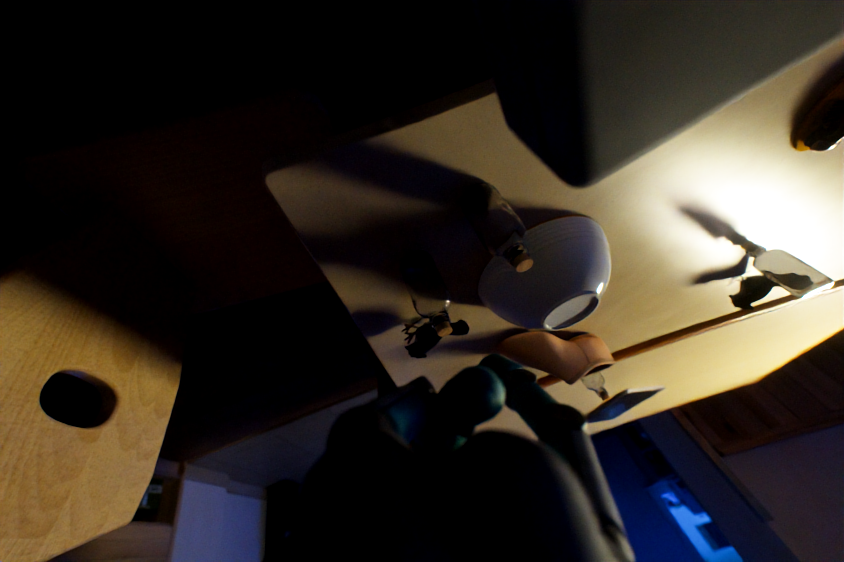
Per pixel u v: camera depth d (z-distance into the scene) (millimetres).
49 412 1579
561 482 97
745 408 1902
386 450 104
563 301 414
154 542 1940
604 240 436
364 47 636
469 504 95
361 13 603
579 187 173
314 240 344
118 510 505
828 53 366
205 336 1506
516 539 88
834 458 1761
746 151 436
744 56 142
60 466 444
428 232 380
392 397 146
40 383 435
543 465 99
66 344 467
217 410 1964
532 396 203
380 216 345
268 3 801
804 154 472
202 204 599
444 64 971
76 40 757
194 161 547
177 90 867
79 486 462
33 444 422
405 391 160
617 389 1045
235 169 571
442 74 971
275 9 810
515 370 231
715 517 1991
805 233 638
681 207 482
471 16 912
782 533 1643
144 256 607
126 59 809
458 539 90
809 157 480
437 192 344
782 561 1690
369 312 455
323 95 954
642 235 506
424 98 929
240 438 2291
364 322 468
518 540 87
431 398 177
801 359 1995
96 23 764
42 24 751
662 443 2167
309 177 294
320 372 1993
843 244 712
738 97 156
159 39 799
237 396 1921
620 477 5513
